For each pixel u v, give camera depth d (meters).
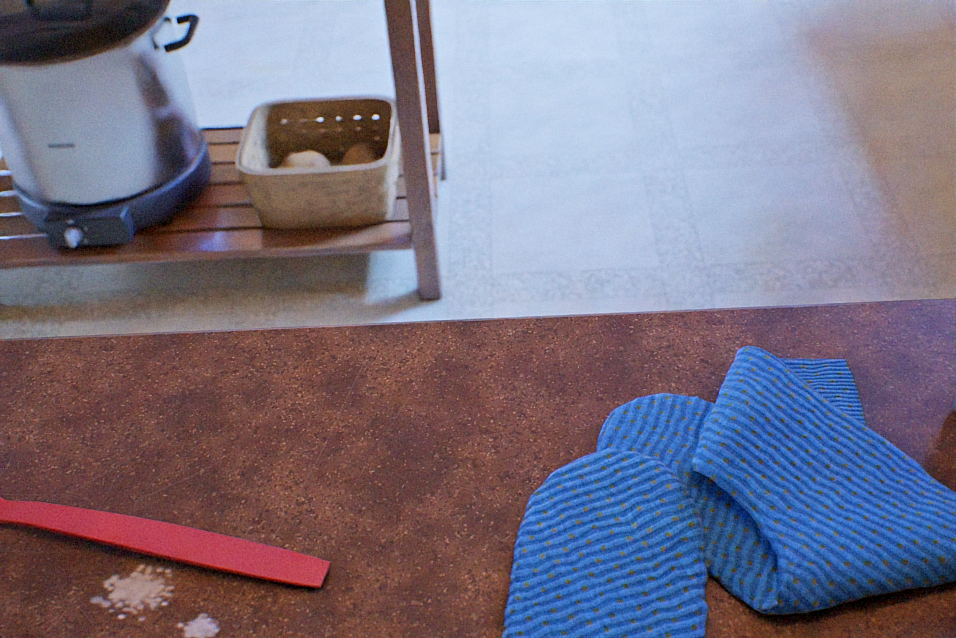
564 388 0.522
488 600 0.438
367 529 0.467
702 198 2.170
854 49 2.562
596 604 0.429
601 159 2.290
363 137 2.071
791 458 0.464
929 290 1.932
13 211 2.044
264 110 2.021
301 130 2.064
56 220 1.893
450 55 2.652
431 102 2.143
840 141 2.287
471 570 0.449
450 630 0.429
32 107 1.776
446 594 0.441
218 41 2.774
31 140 1.822
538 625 0.423
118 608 0.445
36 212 1.939
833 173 2.206
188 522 0.476
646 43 2.640
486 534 0.462
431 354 0.545
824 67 2.510
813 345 0.534
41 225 1.958
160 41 1.833
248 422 0.518
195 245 1.935
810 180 2.193
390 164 1.868
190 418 0.522
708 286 1.974
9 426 0.525
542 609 0.428
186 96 1.945
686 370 0.526
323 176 1.854
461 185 2.250
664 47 2.620
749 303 1.935
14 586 0.456
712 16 2.720
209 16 2.880
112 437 0.516
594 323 0.554
